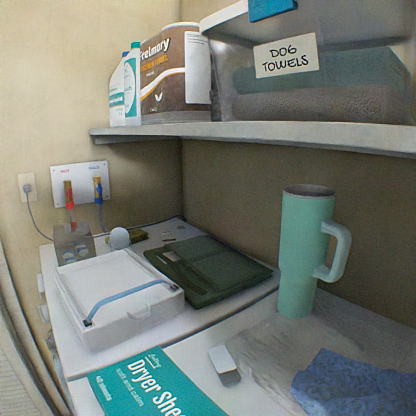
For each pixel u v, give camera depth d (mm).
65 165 959
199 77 540
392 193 518
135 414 229
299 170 743
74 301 448
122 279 537
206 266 650
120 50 1019
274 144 809
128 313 421
